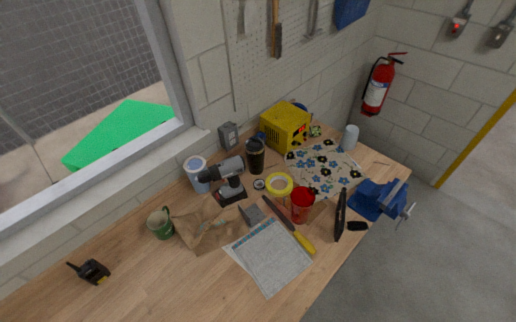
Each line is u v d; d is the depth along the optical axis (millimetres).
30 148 2666
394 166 1159
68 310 828
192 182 1040
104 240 956
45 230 788
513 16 1257
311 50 1291
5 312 814
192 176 996
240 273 880
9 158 2581
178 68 898
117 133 2537
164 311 813
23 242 765
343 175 1137
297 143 1226
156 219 977
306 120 1164
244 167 943
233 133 1125
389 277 1678
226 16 832
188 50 816
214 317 796
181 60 848
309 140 1295
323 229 973
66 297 854
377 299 1597
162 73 914
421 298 1590
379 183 1101
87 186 883
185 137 1041
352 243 932
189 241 908
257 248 932
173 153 983
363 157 1203
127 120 2668
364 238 1861
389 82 1781
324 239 947
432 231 1873
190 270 894
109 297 848
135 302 834
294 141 1167
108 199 865
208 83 945
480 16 1358
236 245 945
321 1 1143
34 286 841
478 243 1800
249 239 956
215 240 960
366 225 959
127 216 981
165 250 946
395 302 1582
